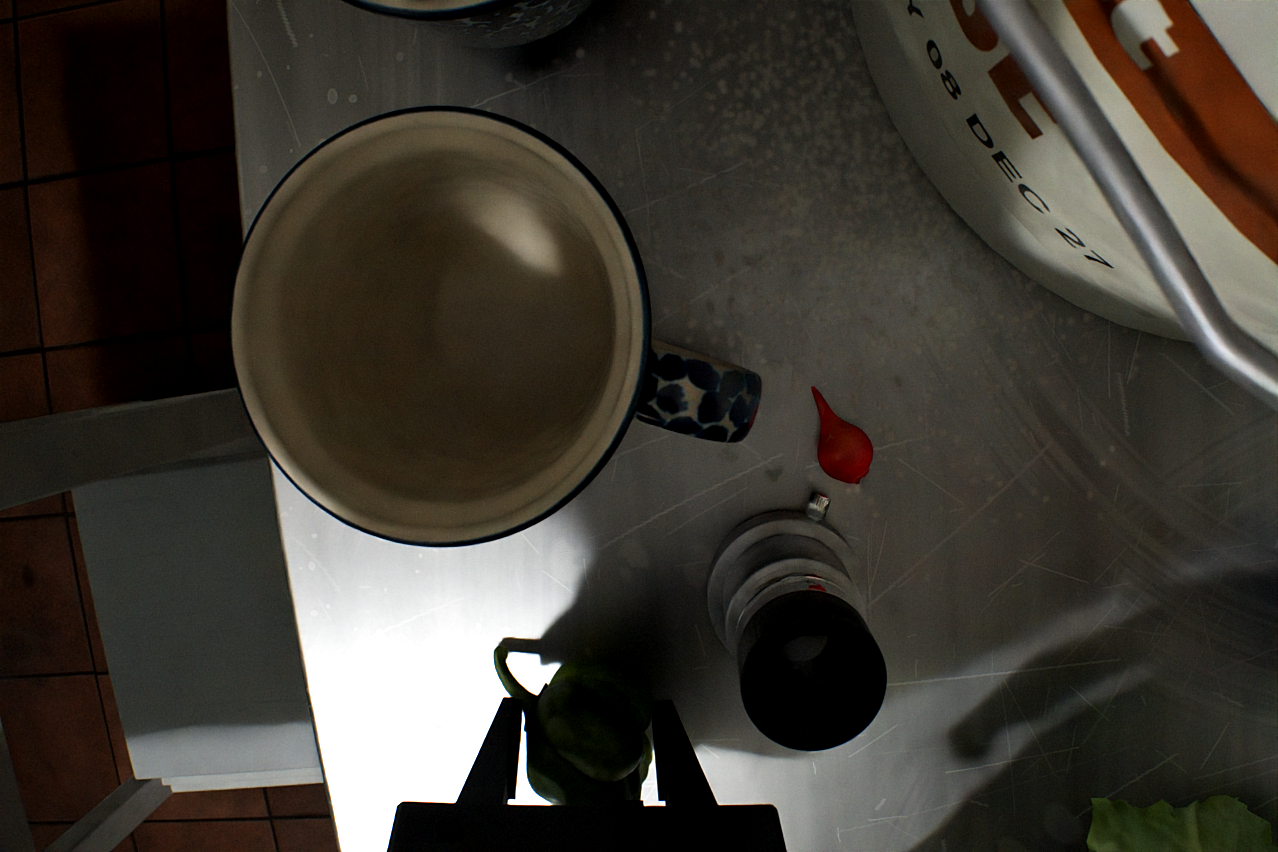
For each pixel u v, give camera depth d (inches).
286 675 36.71
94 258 44.65
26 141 44.04
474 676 11.74
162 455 22.03
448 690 11.74
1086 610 11.96
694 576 11.74
